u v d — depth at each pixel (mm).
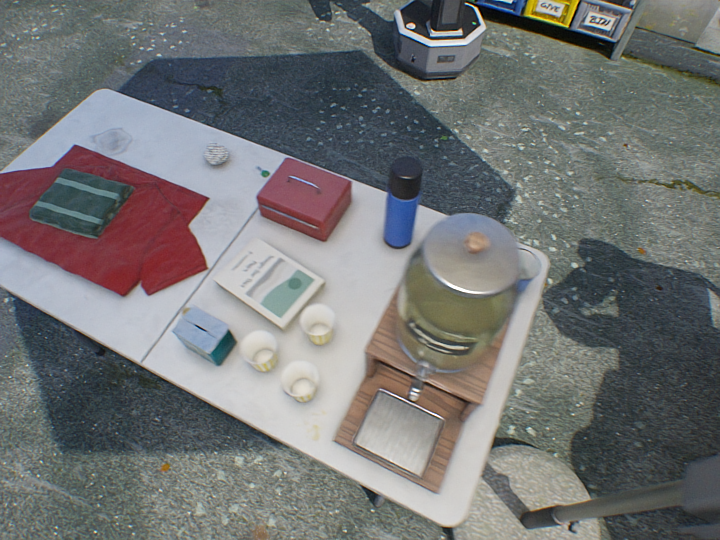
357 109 2567
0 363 1789
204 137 1408
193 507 1538
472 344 714
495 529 1439
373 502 1521
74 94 2625
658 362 1816
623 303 1952
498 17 3066
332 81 2691
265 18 3027
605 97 2647
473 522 1452
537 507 1470
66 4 3122
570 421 1696
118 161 1343
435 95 2635
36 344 1833
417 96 2629
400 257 1188
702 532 655
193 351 1051
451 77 2721
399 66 2770
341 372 1029
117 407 1708
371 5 3116
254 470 1601
